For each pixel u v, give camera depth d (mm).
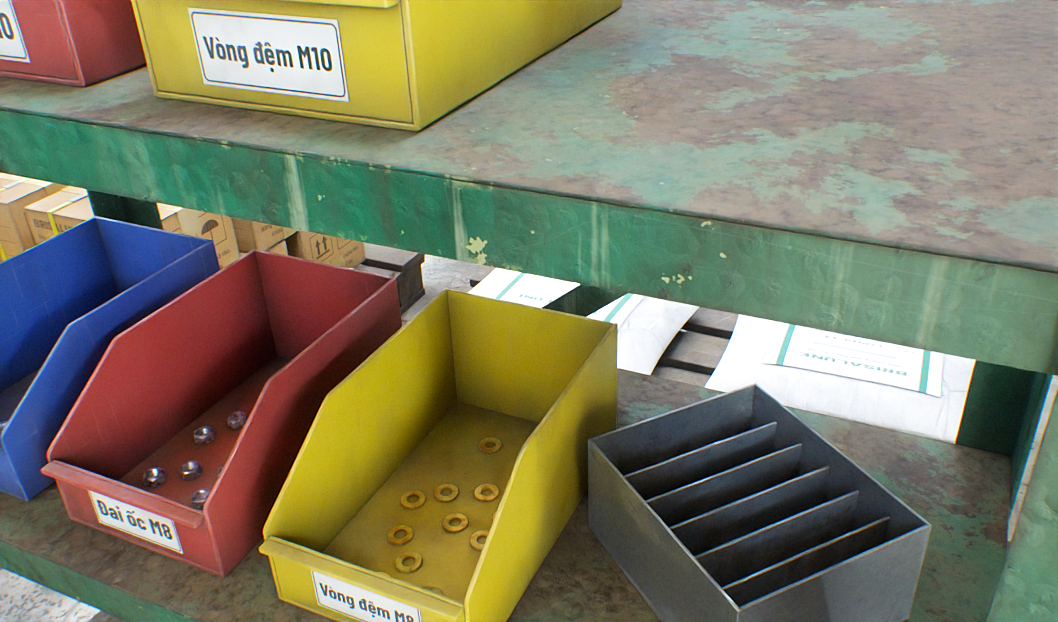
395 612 493
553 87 381
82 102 385
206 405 696
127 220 901
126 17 415
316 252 2122
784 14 477
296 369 579
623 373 727
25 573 600
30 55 407
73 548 581
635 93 371
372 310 645
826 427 661
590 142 324
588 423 584
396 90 333
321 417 538
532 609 526
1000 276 243
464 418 679
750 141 320
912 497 596
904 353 1689
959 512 582
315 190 332
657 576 505
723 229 270
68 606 1556
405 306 2364
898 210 267
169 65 375
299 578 518
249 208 351
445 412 682
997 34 430
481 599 477
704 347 1917
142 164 364
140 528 568
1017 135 316
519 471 492
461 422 675
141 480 630
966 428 632
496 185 297
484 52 370
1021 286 242
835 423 664
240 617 528
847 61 400
